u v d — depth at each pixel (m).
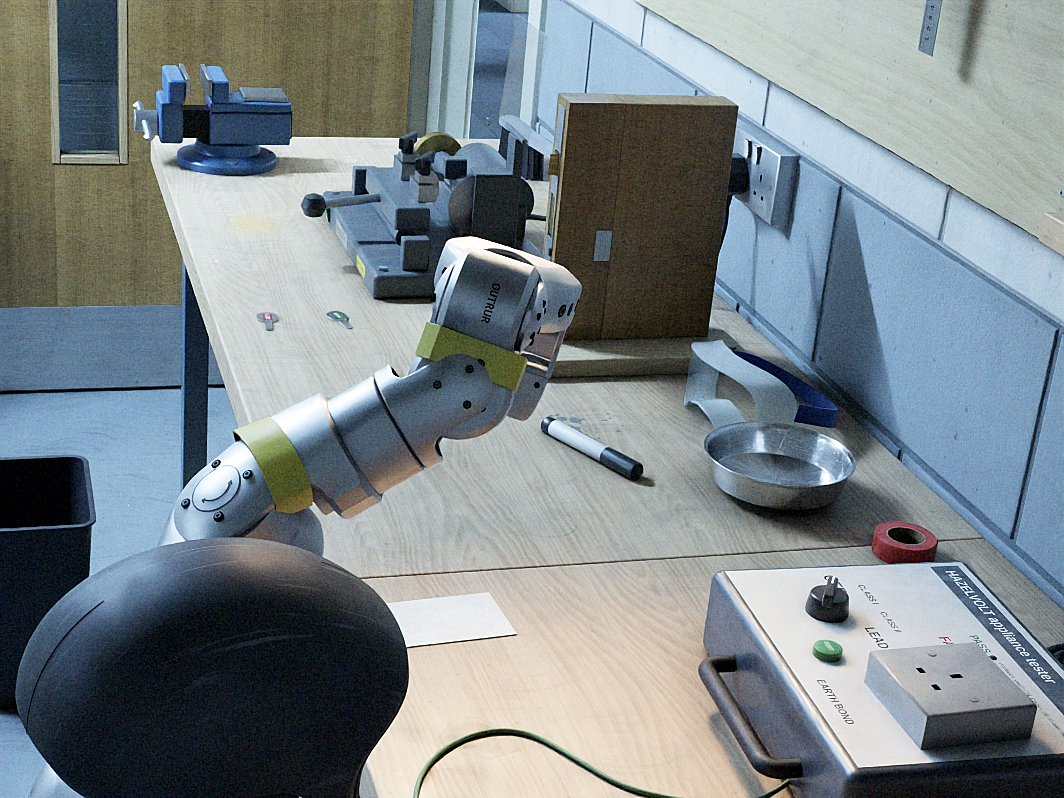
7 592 2.730
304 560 0.658
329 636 0.628
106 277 3.918
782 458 1.773
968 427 1.726
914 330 1.821
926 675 1.227
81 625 0.616
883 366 1.887
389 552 1.541
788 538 1.635
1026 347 1.624
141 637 0.604
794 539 1.634
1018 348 1.636
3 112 3.710
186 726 0.598
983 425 1.699
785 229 2.109
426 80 3.999
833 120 1.979
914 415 1.827
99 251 3.890
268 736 0.611
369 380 0.935
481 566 1.532
